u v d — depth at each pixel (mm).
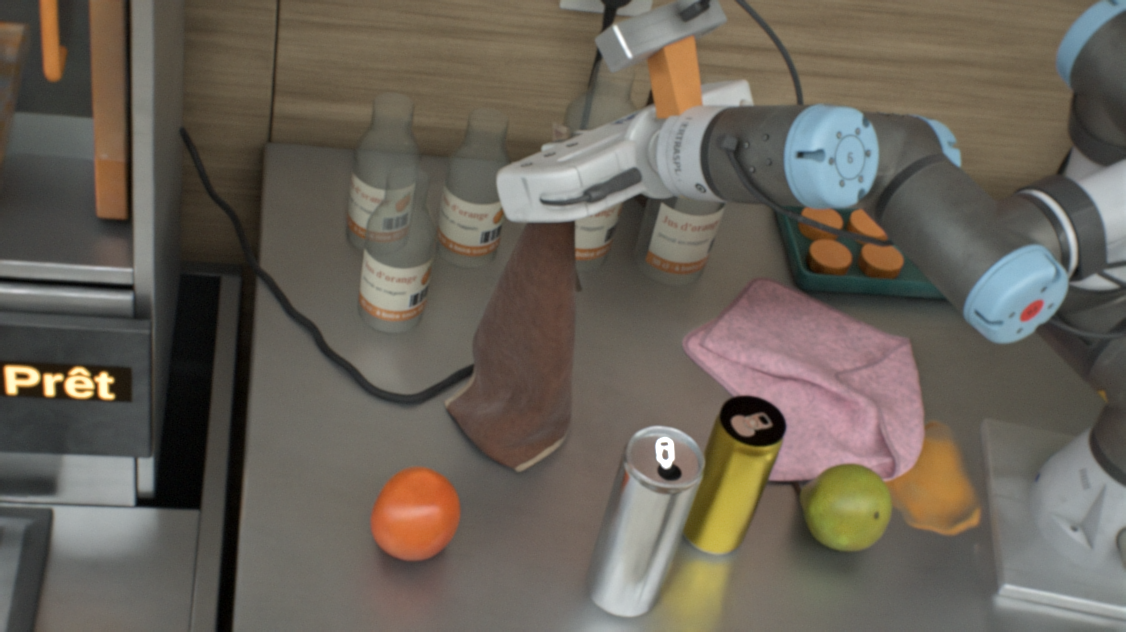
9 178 1269
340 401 1311
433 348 1374
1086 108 1134
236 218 1443
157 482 1834
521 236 1237
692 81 1054
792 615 1235
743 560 1266
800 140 959
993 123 1606
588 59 1505
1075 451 1308
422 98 1518
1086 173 1176
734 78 1536
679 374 1404
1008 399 1457
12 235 1224
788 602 1243
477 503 1259
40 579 1309
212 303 1649
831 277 1505
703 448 1345
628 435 1341
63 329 1222
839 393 1387
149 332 1234
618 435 1339
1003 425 1412
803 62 1531
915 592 1273
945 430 1413
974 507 1352
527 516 1259
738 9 1481
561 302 1227
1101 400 1479
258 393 1301
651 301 1467
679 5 1044
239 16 1436
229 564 1983
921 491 1354
